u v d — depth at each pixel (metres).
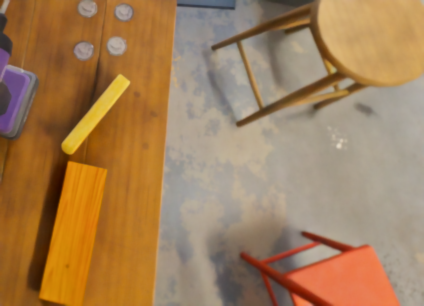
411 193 1.419
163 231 1.387
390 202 1.410
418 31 0.946
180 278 1.343
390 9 0.964
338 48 0.935
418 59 0.926
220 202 1.414
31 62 0.639
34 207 0.574
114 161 0.593
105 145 0.600
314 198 1.416
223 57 1.573
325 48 0.940
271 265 1.353
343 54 0.931
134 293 0.541
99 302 0.538
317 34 0.952
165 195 1.422
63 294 0.524
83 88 0.626
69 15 0.663
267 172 1.443
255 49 1.582
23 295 0.541
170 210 1.407
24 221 0.569
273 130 1.488
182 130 1.489
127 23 0.658
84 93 0.624
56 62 0.639
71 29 0.655
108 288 0.543
